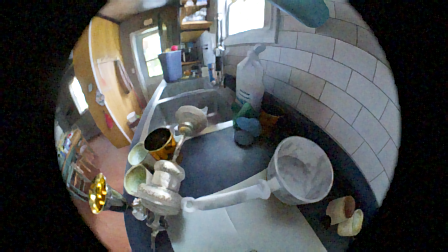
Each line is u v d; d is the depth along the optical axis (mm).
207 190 196
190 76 1061
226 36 610
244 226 132
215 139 319
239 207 166
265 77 383
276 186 142
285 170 224
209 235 115
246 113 336
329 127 191
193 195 184
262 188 135
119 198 74
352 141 121
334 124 174
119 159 1017
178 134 381
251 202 174
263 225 129
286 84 300
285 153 253
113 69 800
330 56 121
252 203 172
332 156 173
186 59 1245
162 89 739
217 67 408
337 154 157
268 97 379
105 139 1279
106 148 1101
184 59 1230
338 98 146
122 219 359
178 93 916
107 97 751
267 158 263
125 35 731
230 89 659
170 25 1154
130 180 142
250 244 97
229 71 660
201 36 1028
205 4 413
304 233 87
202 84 972
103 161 860
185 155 268
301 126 270
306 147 217
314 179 178
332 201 115
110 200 50
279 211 149
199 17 507
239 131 320
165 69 790
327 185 117
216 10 444
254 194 126
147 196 89
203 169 238
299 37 172
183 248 80
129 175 145
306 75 217
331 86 156
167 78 862
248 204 171
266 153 276
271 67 331
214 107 746
